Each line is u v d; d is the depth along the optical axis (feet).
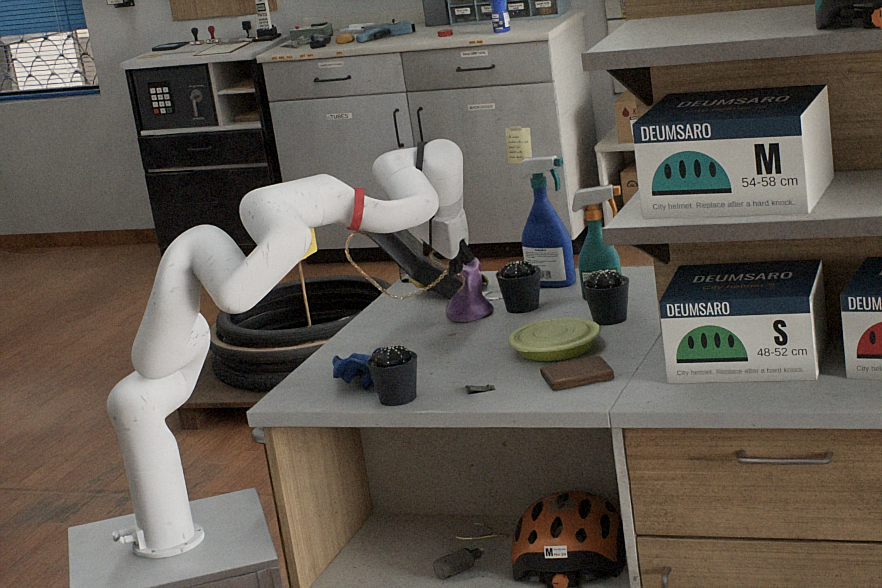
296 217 9.390
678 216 9.470
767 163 9.195
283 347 18.188
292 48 23.166
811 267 9.886
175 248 9.554
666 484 9.676
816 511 9.429
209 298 23.182
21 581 15.497
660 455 9.632
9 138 26.722
